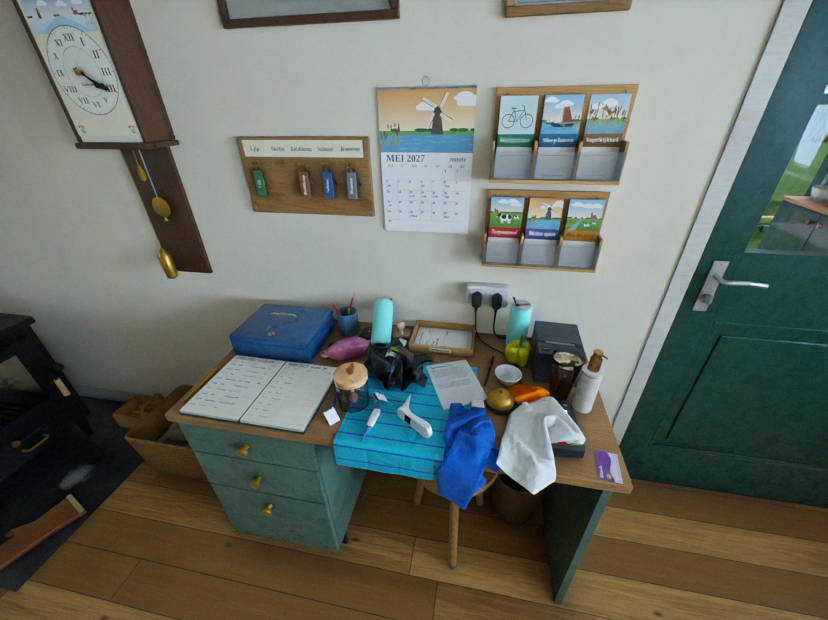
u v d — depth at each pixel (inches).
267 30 39.93
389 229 49.05
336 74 40.86
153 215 54.85
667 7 32.92
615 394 56.45
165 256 54.70
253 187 49.27
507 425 39.27
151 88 44.41
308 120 44.02
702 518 59.14
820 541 55.87
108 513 61.56
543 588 51.08
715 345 49.21
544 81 37.50
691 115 36.63
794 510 60.05
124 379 80.01
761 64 33.52
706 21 32.90
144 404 66.14
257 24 39.21
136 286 64.35
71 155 52.98
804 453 55.46
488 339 53.50
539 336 45.68
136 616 49.13
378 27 37.84
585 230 43.28
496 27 35.98
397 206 47.18
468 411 41.04
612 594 50.34
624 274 46.37
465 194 44.72
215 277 59.75
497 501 58.14
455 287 52.07
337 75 40.89
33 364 63.38
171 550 56.28
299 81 41.97
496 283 50.37
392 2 35.98
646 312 48.46
